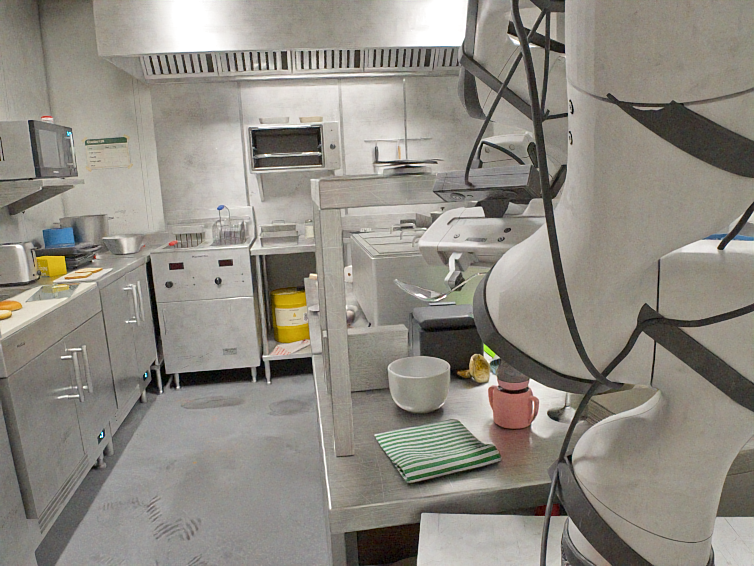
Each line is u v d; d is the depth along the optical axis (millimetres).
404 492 750
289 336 3815
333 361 822
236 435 2923
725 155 259
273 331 4144
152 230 3957
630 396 915
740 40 228
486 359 1261
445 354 1170
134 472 2575
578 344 306
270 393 3479
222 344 3527
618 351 374
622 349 372
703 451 365
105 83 3718
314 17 2903
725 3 220
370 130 4035
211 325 3493
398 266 1409
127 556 1978
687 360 354
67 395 2098
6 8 3125
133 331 3002
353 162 4064
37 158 2623
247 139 3584
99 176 3832
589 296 351
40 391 1881
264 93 3880
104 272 2700
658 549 390
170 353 3490
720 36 227
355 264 1800
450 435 892
